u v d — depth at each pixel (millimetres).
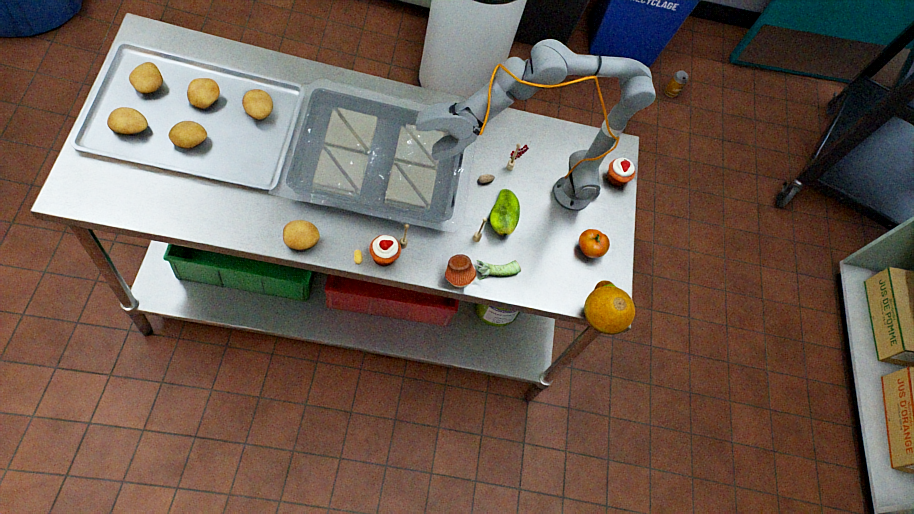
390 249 1725
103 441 2335
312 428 2457
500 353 2429
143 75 1826
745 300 2998
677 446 2672
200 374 2469
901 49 3230
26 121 2751
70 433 2330
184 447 2365
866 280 2981
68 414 2352
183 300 2312
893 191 3127
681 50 3544
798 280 3087
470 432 2549
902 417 2670
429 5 3212
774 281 3064
